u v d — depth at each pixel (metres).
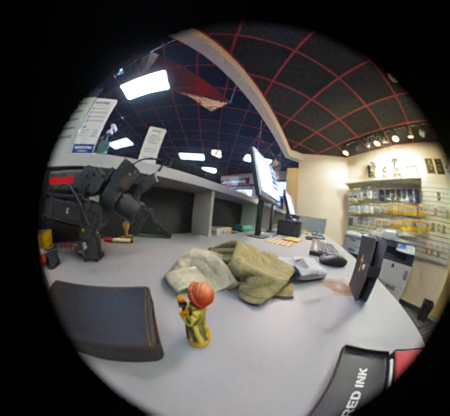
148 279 0.161
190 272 0.187
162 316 0.099
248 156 4.716
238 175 7.266
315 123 1.407
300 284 0.226
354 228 2.047
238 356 0.072
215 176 0.608
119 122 1.141
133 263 0.192
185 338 0.081
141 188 0.199
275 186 0.870
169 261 0.256
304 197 2.747
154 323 0.074
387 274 0.875
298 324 0.117
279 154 4.200
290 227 0.954
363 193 1.666
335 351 0.062
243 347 0.084
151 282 0.156
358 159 1.761
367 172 1.610
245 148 4.057
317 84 0.580
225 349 0.079
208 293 0.074
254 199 0.957
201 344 0.076
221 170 6.764
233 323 0.118
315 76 0.457
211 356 0.067
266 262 0.298
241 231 0.928
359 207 1.794
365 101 0.418
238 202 1.070
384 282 0.889
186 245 0.413
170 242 0.414
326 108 0.962
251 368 0.059
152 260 0.236
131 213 0.186
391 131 0.516
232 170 6.682
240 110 2.038
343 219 2.310
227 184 7.690
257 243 0.598
